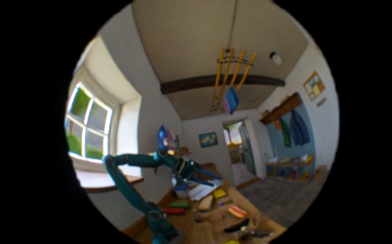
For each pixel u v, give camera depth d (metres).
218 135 2.176
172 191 0.631
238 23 0.374
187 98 1.458
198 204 0.435
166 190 0.564
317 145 0.407
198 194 0.502
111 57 0.161
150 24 0.272
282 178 1.057
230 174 1.811
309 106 0.643
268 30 0.338
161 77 0.906
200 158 1.968
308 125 0.705
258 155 2.021
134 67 0.406
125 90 0.417
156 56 0.622
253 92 1.603
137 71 0.454
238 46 0.651
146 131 0.562
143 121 0.541
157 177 0.523
